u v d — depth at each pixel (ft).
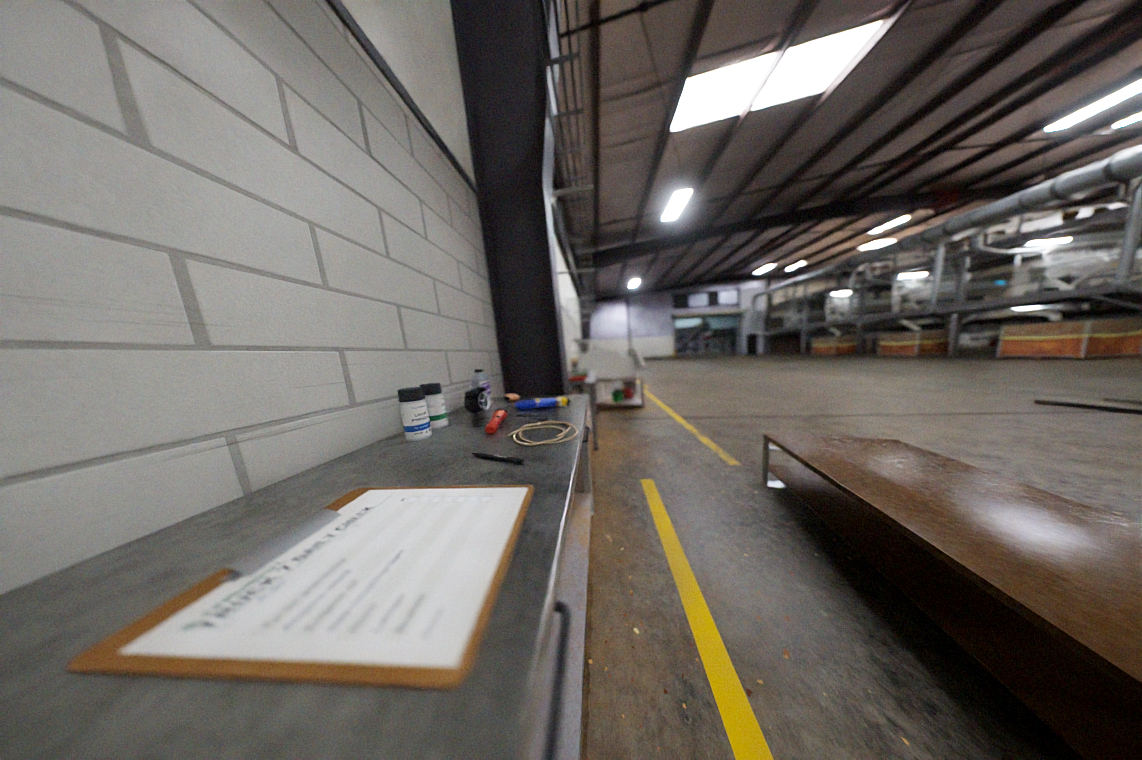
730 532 3.426
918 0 10.923
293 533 0.920
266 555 0.828
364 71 2.330
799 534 3.323
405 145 2.798
